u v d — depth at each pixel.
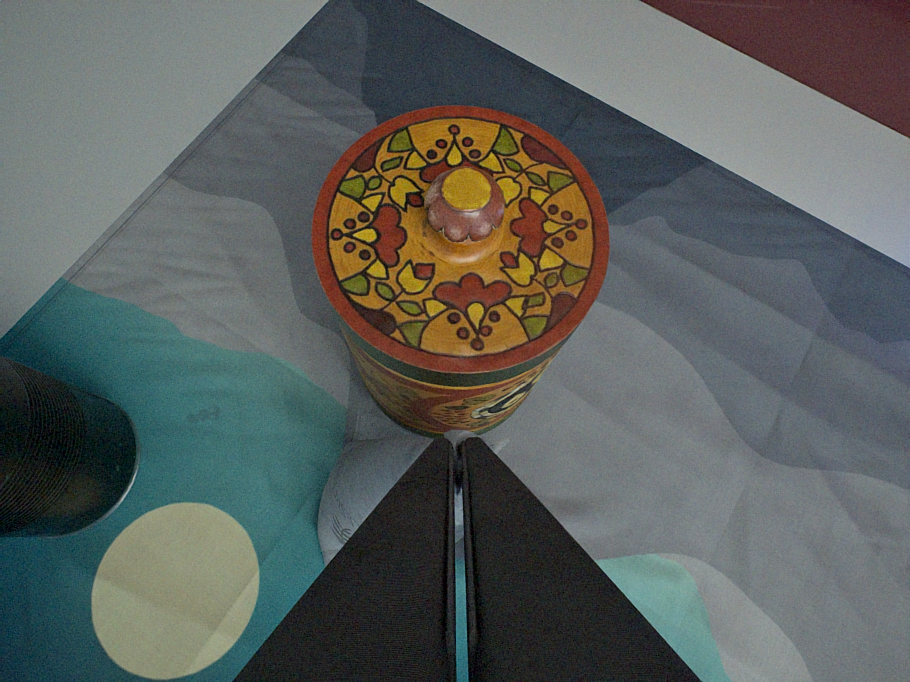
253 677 0.075
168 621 0.395
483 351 0.260
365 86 0.542
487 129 0.298
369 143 0.292
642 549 0.425
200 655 0.390
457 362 0.258
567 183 0.290
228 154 0.512
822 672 0.405
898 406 0.469
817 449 0.454
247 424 0.439
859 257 0.510
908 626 0.417
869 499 0.444
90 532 0.410
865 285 0.502
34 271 0.470
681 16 0.583
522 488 0.126
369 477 0.250
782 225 0.517
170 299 0.468
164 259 0.478
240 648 0.392
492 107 0.542
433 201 0.251
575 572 0.096
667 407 0.459
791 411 0.463
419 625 0.084
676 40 0.579
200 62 0.543
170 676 0.385
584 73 0.560
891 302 0.498
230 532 0.415
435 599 0.091
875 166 0.543
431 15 0.573
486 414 0.366
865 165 0.542
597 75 0.560
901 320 0.493
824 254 0.509
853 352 0.482
